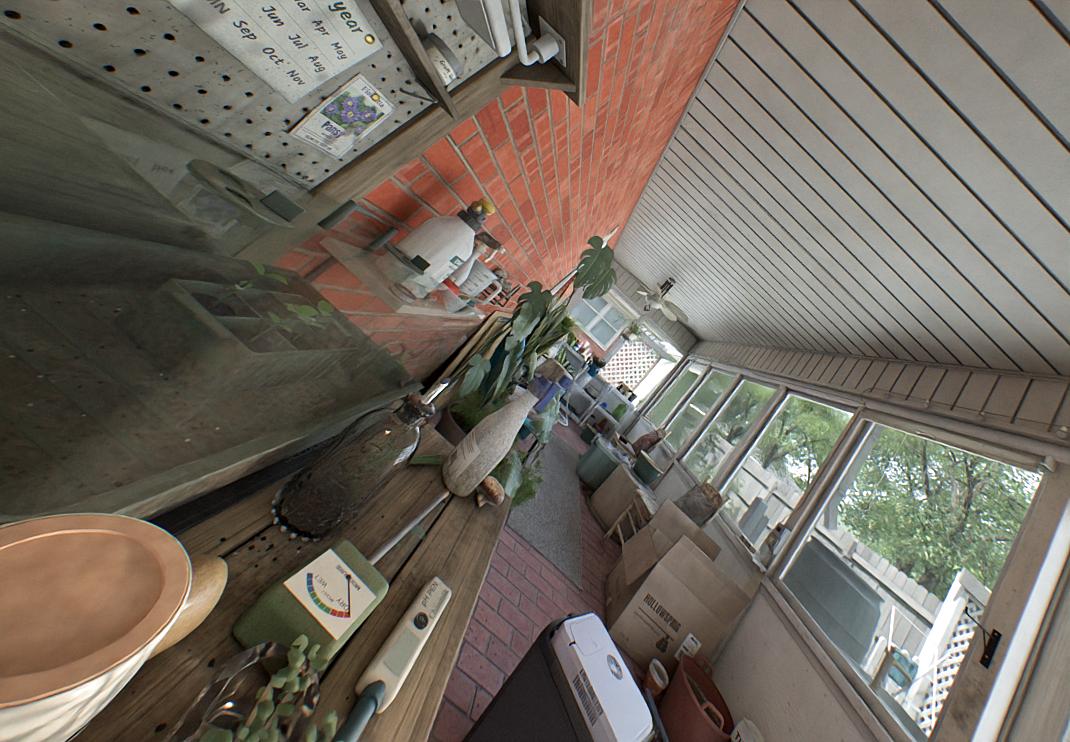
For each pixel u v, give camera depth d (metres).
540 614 1.720
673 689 1.767
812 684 1.691
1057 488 1.522
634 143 1.899
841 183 1.824
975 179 1.373
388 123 0.527
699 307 5.242
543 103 0.893
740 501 3.035
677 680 1.780
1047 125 1.122
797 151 1.868
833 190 1.894
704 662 2.022
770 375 3.993
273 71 0.366
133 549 0.124
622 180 2.385
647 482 3.486
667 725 1.684
